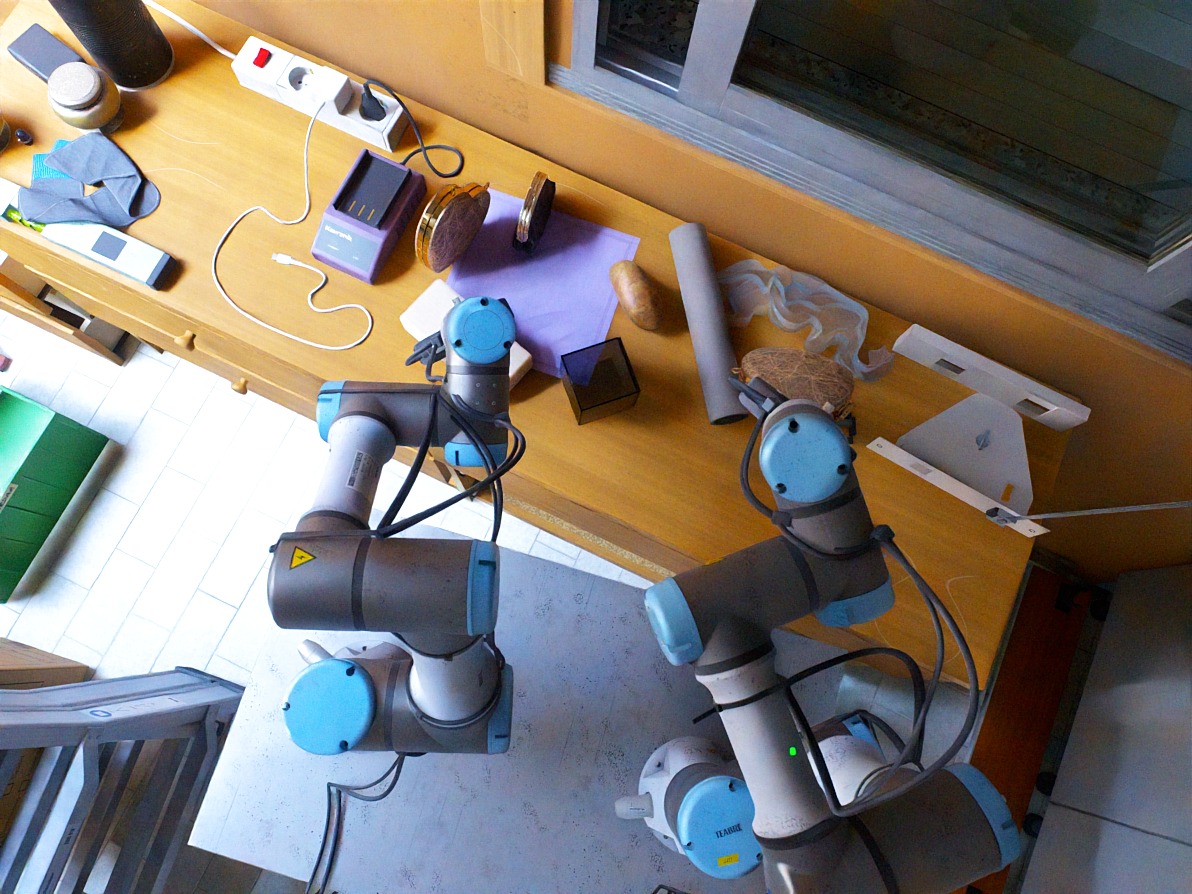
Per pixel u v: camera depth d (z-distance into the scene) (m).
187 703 1.505
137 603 1.754
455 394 0.797
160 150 1.162
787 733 0.596
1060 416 1.089
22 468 1.597
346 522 0.676
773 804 0.591
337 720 0.795
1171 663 1.450
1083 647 1.821
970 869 0.582
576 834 0.972
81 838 1.501
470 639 0.681
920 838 0.582
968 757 1.744
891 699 1.778
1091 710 1.598
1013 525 1.083
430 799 0.974
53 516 1.756
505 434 0.818
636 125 1.055
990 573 1.077
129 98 1.178
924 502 1.095
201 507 1.806
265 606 1.764
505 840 0.968
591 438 1.095
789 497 0.594
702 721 1.007
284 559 0.631
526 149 1.243
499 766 0.986
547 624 1.025
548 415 1.099
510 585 1.034
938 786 0.608
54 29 1.198
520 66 1.045
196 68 1.193
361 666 0.833
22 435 1.814
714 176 1.098
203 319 1.108
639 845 0.973
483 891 0.954
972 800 0.593
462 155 1.180
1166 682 1.441
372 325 1.117
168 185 1.150
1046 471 1.112
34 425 1.820
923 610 1.063
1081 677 1.806
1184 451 1.200
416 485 1.837
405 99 1.197
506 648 1.017
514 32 0.990
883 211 1.005
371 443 0.761
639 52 1.017
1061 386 1.188
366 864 0.955
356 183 1.107
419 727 0.809
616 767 0.991
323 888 0.944
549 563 1.042
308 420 1.860
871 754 0.786
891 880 0.574
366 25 1.134
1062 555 1.779
